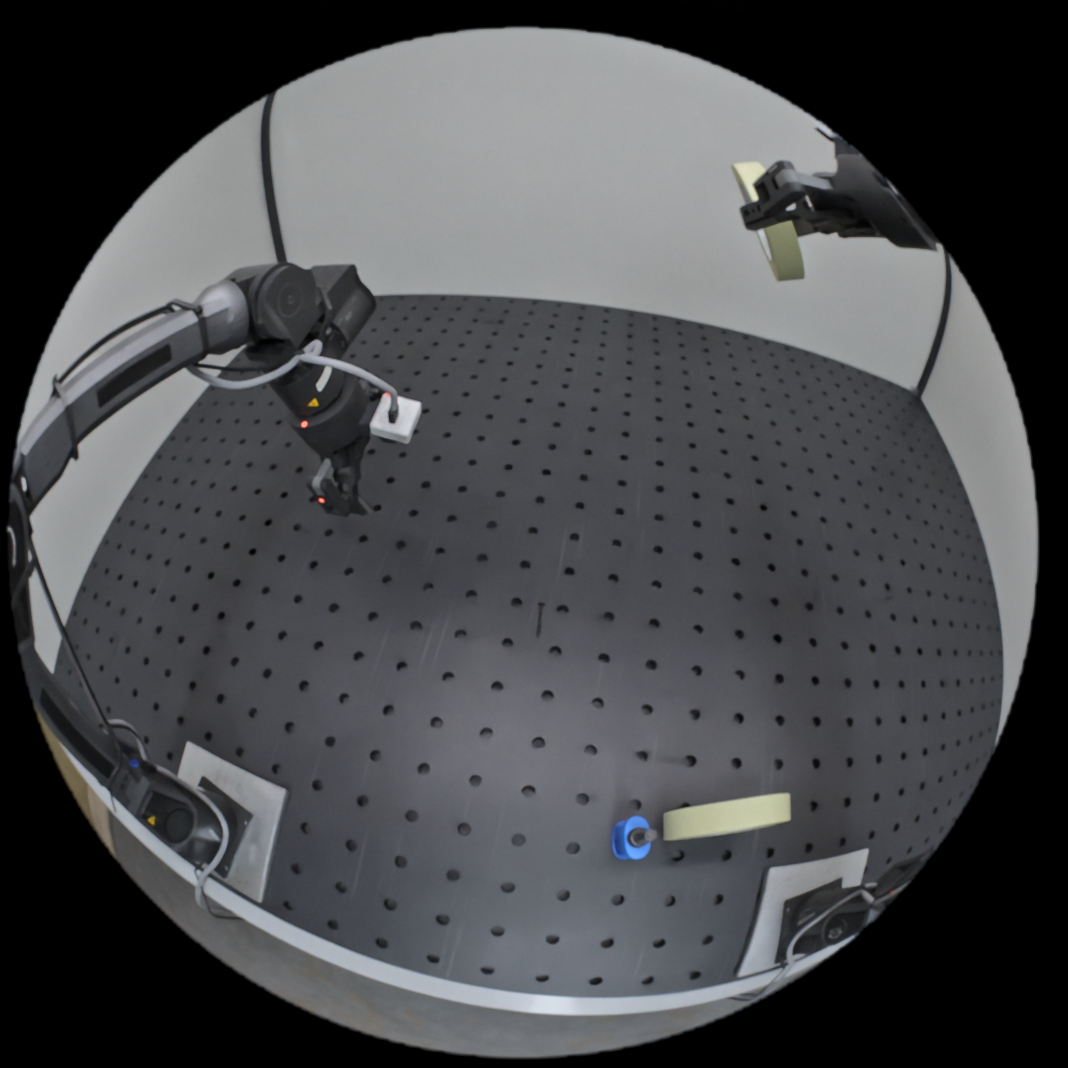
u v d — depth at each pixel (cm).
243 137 54.7
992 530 55.7
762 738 44.4
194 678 47.8
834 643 50.4
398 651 51.2
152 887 74.7
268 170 71.2
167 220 50.6
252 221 78.2
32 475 12.4
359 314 37.4
